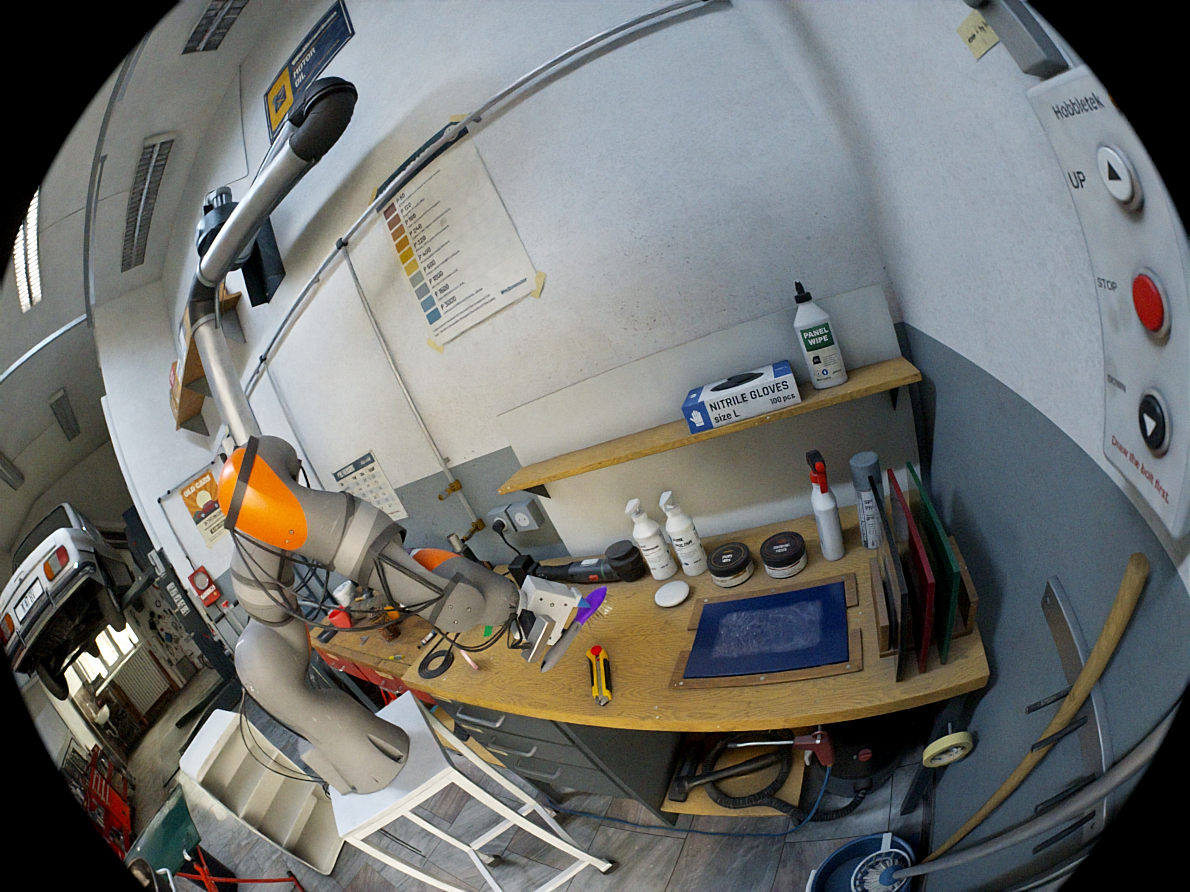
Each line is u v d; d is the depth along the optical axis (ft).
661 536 3.293
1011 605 1.180
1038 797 0.397
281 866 2.873
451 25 2.146
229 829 3.426
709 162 2.371
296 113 2.050
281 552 1.809
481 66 2.379
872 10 0.469
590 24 1.962
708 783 3.255
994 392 1.200
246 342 5.395
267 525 1.562
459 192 3.060
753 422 2.618
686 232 2.688
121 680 8.044
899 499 1.795
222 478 1.451
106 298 4.614
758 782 3.164
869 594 2.166
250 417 3.617
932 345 1.900
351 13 2.057
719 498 3.455
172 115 2.165
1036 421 0.867
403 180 3.093
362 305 4.029
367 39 2.312
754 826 3.044
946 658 1.378
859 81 0.999
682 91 2.133
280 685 1.829
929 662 1.500
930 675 1.432
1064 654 0.571
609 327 3.236
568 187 2.793
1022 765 0.535
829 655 1.914
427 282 3.583
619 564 3.422
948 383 1.805
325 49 2.405
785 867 2.367
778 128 2.058
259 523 1.533
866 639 1.892
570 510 4.084
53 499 5.791
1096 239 0.192
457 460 4.489
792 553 2.651
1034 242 0.542
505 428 3.921
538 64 2.278
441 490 4.819
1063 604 0.653
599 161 2.617
